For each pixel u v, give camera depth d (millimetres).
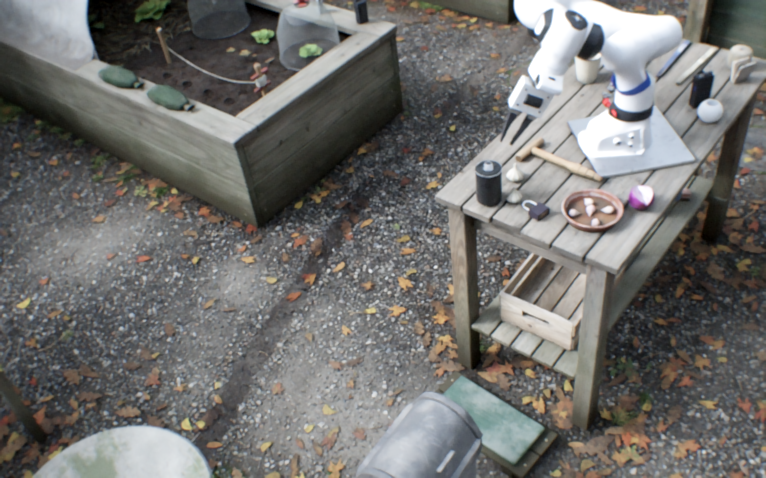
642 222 2214
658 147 2426
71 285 3475
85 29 3835
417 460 2123
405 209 3624
